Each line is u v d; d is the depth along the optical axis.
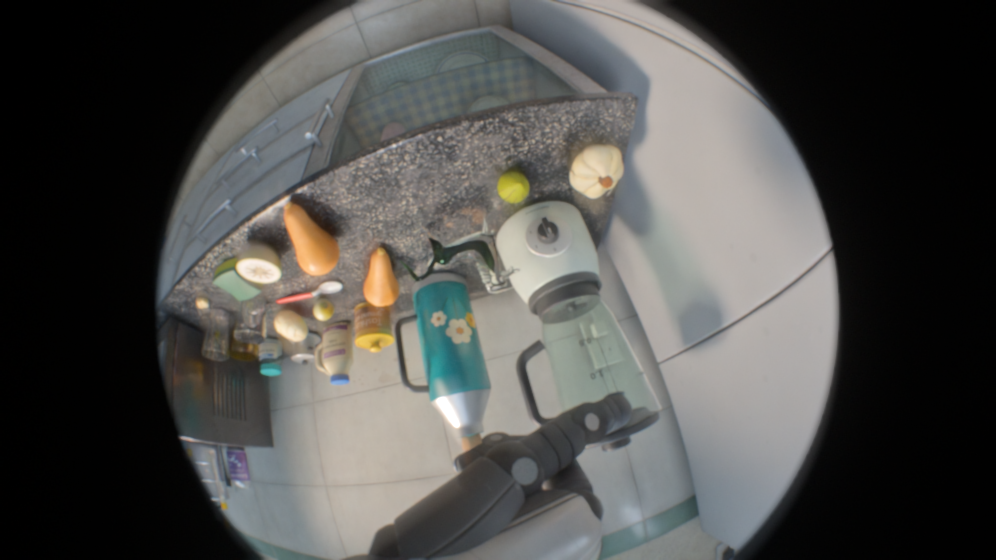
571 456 0.126
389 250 0.458
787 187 0.154
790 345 0.202
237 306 0.436
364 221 0.380
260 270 0.330
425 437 0.623
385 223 0.398
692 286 0.393
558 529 0.088
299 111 0.503
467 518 0.086
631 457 0.545
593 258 0.419
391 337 0.590
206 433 0.358
